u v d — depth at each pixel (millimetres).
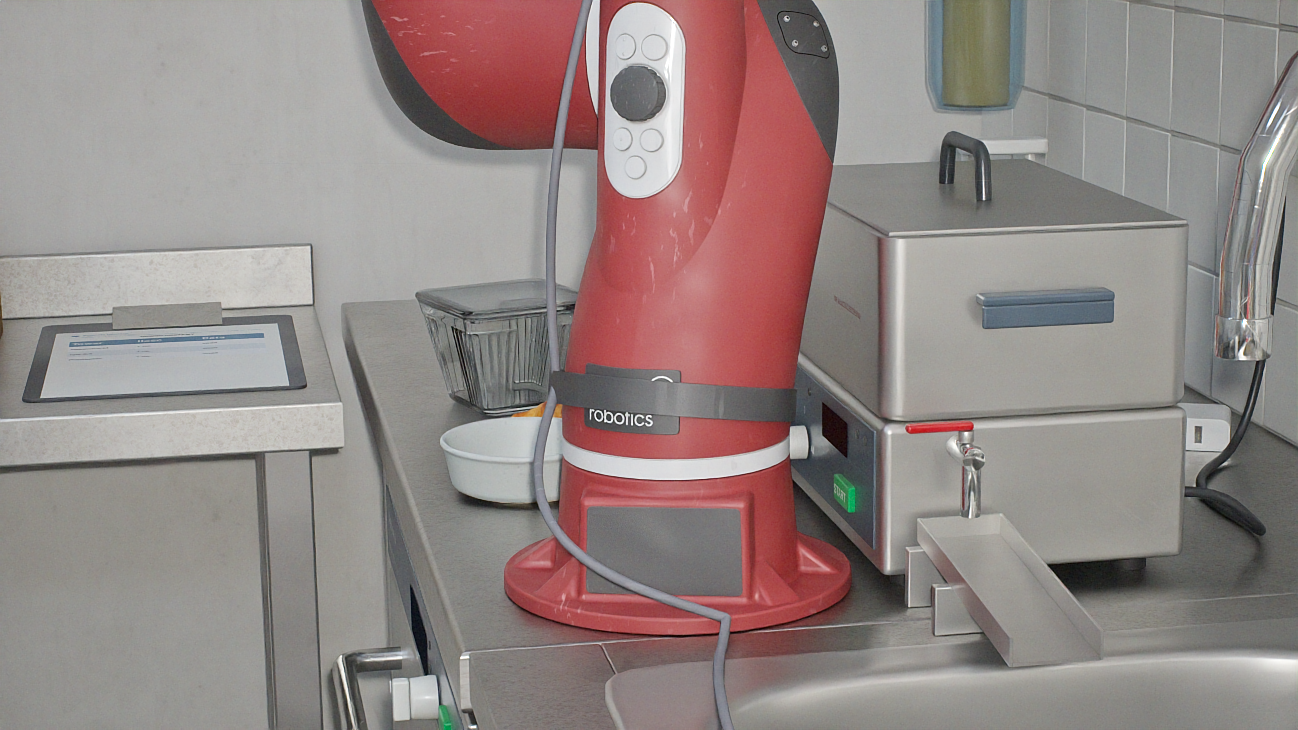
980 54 2217
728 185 1426
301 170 2406
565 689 1329
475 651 1396
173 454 1996
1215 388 1965
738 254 1426
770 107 1442
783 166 1440
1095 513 1494
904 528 1473
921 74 2499
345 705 1801
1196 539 1593
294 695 2087
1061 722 1365
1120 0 2127
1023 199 1557
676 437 1429
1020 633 1342
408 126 2417
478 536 1620
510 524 1648
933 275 1444
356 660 1909
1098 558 1501
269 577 2063
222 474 2453
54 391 2044
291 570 2064
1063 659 1311
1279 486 1717
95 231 2382
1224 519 1638
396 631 1962
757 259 1430
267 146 2396
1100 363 1475
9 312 2368
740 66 1434
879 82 2493
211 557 2468
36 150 2357
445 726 1511
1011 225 1457
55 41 2340
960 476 1473
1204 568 1530
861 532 1513
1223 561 1544
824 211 1475
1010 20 2412
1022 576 1414
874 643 1398
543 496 1417
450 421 1938
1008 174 1670
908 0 2481
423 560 1604
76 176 2369
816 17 1493
